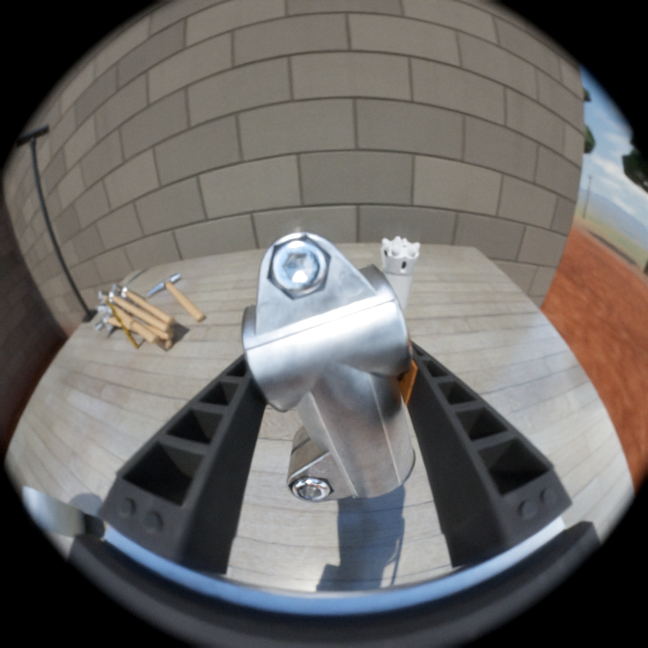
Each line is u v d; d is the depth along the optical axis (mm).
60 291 1006
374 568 113
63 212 611
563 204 574
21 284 812
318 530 151
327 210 764
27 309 934
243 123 547
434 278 493
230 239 838
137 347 356
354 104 510
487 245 792
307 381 65
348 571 113
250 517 159
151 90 369
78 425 198
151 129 491
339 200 738
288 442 232
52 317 1245
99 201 640
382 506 167
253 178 685
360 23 275
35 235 628
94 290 1008
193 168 636
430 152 592
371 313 64
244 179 685
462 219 738
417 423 70
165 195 692
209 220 784
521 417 210
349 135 585
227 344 362
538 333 324
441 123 513
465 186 651
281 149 620
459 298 427
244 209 761
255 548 131
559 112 291
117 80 259
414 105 486
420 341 343
